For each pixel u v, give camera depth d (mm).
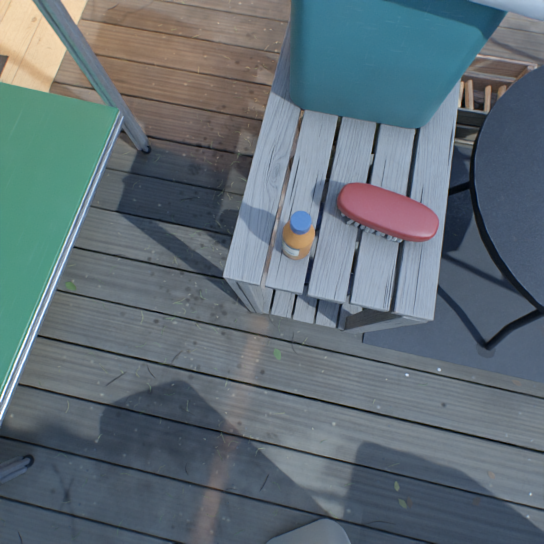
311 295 491
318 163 535
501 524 878
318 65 461
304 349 979
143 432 933
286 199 522
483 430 928
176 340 987
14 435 934
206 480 906
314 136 546
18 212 832
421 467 909
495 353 967
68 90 1176
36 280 794
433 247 504
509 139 615
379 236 508
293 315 942
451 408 941
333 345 980
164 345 984
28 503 908
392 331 982
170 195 1087
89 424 939
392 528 878
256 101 1161
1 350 759
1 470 814
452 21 365
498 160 610
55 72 1193
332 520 885
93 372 969
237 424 936
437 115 553
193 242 1052
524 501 889
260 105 1157
